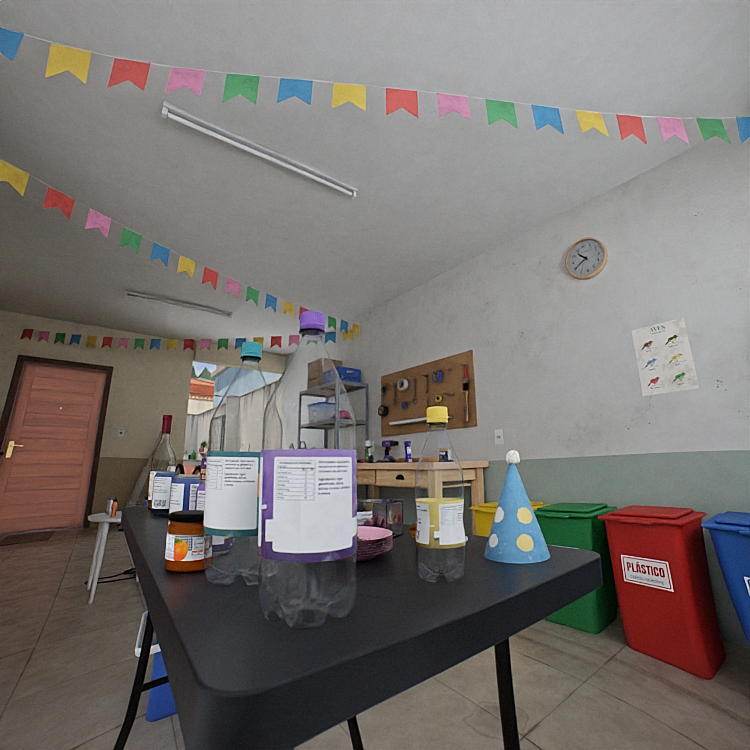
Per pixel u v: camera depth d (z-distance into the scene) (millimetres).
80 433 4774
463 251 3375
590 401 2434
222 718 233
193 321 4969
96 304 4334
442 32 1544
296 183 2502
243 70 1699
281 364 6570
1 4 1487
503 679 560
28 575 2713
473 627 369
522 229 3020
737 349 1835
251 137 2098
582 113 1544
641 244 2293
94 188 2437
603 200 2535
